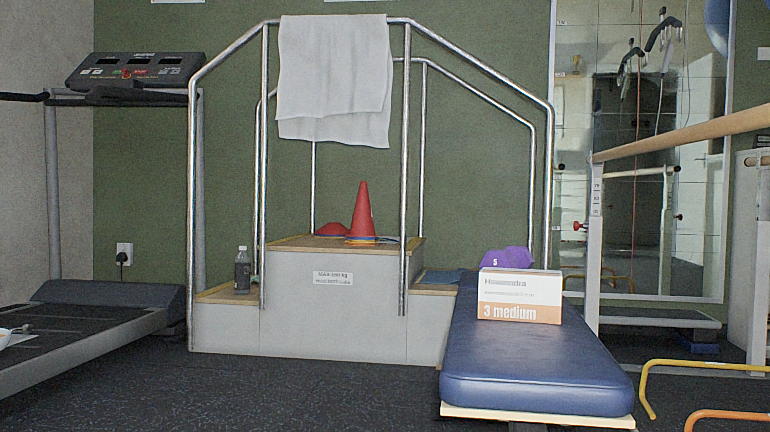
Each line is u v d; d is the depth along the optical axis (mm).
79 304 2872
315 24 2515
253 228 3410
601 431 1917
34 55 3081
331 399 2147
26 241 3064
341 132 2567
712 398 2250
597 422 882
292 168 3422
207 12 3450
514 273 1243
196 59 3127
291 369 2482
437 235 3333
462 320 1257
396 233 3361
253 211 3409
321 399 2144
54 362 2071
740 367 2123
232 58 3442
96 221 3586
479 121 3280
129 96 2370
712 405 2176
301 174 3417
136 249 3561
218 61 2590
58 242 3127
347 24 2497
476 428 1918
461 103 3289
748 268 2920
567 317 1296
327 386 2283
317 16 2526
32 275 3112
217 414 1985
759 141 2990
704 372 2550
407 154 2507
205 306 2686
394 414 2020
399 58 3268
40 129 3139
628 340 3093
